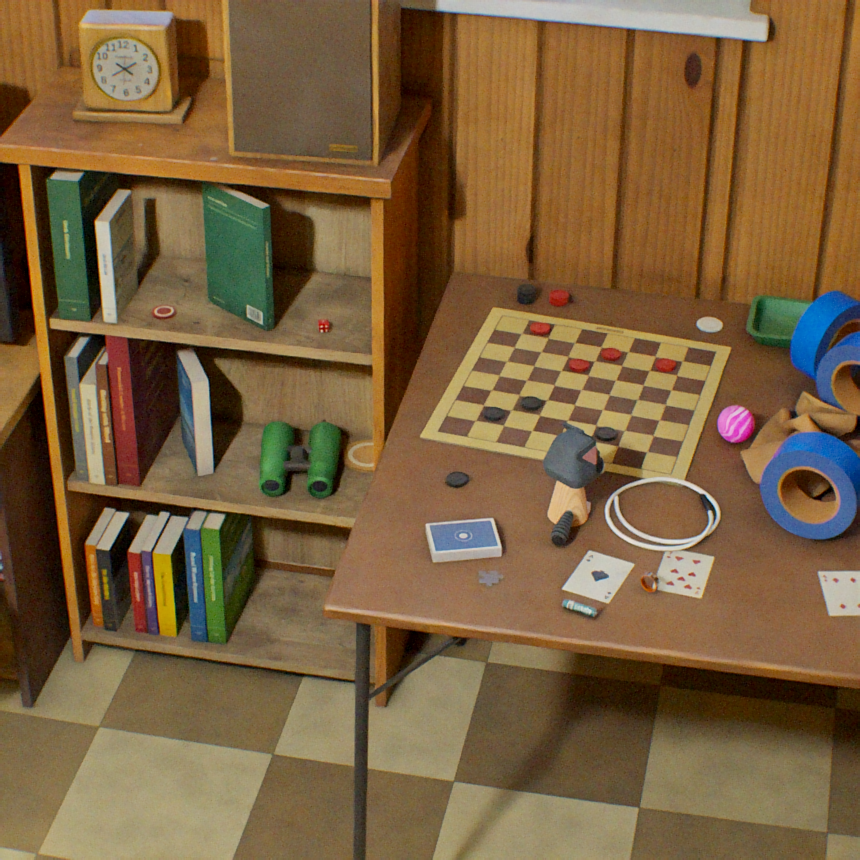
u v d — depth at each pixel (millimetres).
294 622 3495
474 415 2839
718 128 2996
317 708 3412
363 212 3187
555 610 2485
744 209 3060
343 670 3391
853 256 3065
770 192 3036
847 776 3277
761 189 3036
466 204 3153
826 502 2624
